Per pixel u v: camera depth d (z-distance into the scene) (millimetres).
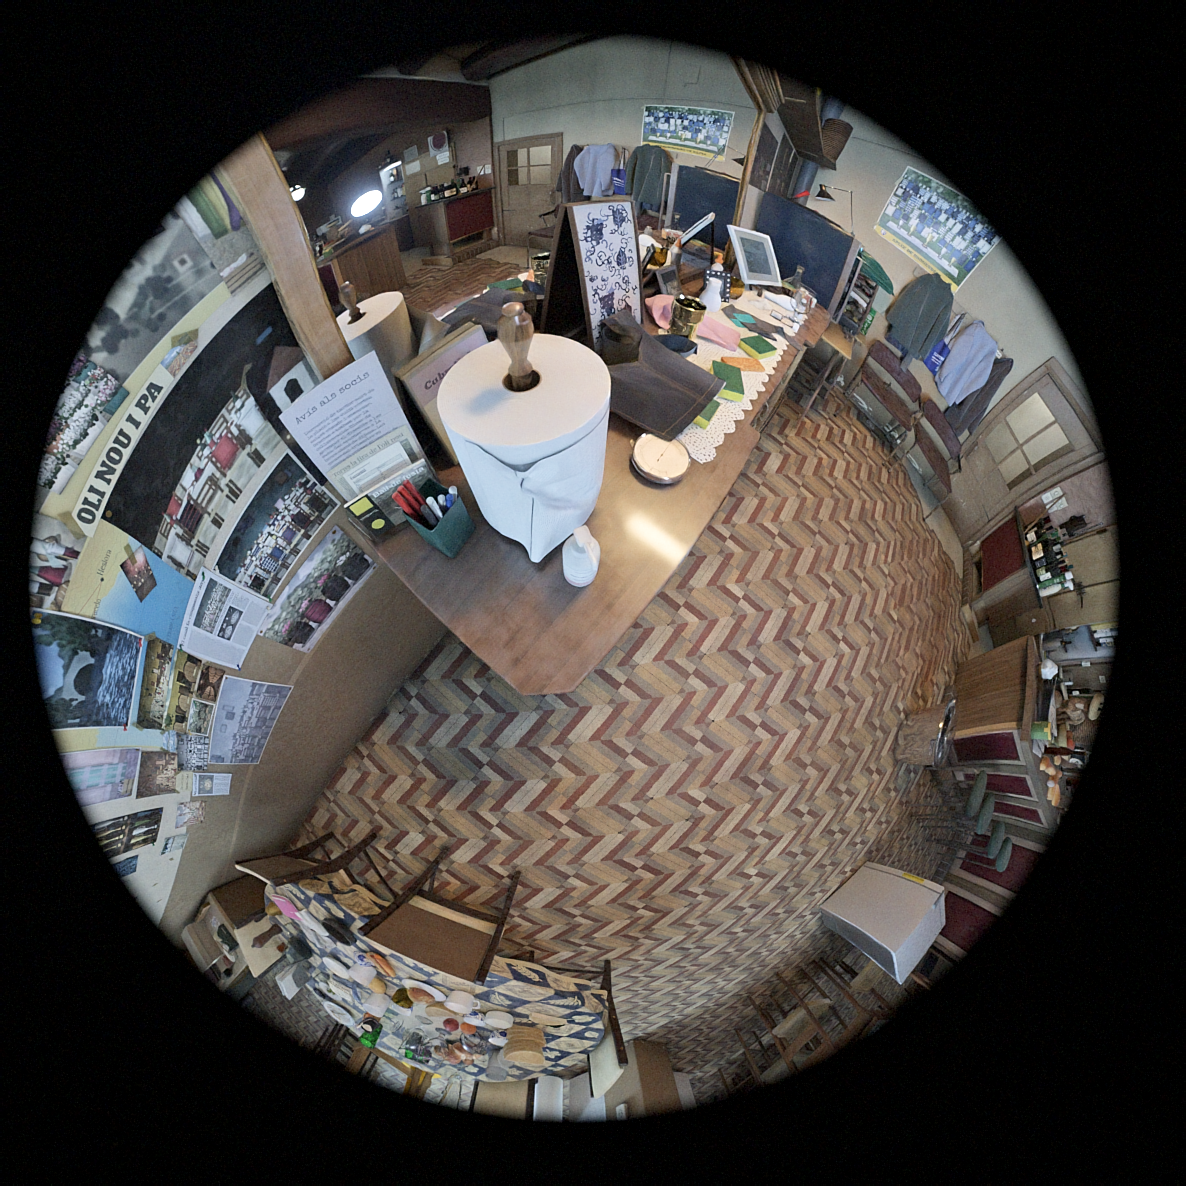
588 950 961
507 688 1405
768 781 1269
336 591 728
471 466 400
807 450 1797
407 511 483
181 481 200
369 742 1308
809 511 1667
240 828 503
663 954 916
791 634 1472
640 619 1494
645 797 1271
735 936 915
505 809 1249
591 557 430
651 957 912
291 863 537
